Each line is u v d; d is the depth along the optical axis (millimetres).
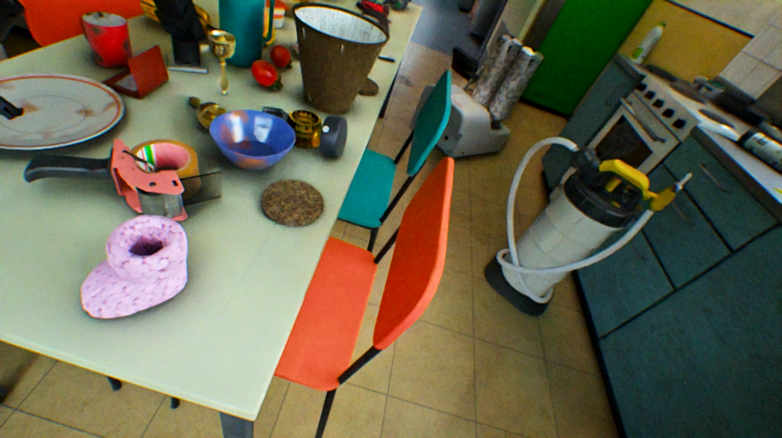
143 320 423
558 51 3241
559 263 1450
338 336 789
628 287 1415
